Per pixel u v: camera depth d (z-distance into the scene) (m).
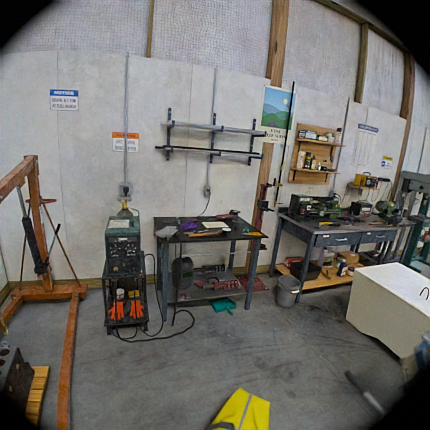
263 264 3.130
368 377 1.637
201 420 1.328
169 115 2.191
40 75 1.784
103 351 1.765
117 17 1.902
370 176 2.923
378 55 2.764
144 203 2.412
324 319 2.337
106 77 1.951
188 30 2.095
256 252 2.216
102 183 2.232
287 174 2.794
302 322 2.283
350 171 3.071
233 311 2.390
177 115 2.232
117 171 2.238
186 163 2.414
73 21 1.794
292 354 1.885
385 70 2.874
